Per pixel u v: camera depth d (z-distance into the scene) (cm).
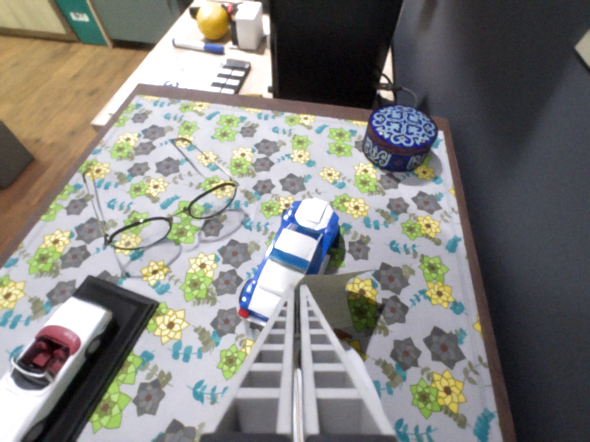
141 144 35.9
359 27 41.2
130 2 183.6
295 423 17.4
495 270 27.7
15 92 182.2
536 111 25.4
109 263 27.1
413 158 32.3
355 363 20.2
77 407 20.2
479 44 37.5
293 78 49.2
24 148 144.8
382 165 34.0
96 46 215.2
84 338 20.6
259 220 30.0
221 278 26.4
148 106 40.1
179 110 39.8
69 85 187.4
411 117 33.3
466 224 30.3
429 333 24.1
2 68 196.8
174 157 34.8
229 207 30.9
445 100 45.8
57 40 219.0
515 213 26.2
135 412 20.7
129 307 23.9
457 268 27.5
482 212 31.3
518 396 22.8
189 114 39.3
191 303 25.1
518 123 27.6
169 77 64.3
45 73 194.5
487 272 28.9
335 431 7.4
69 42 217.7
